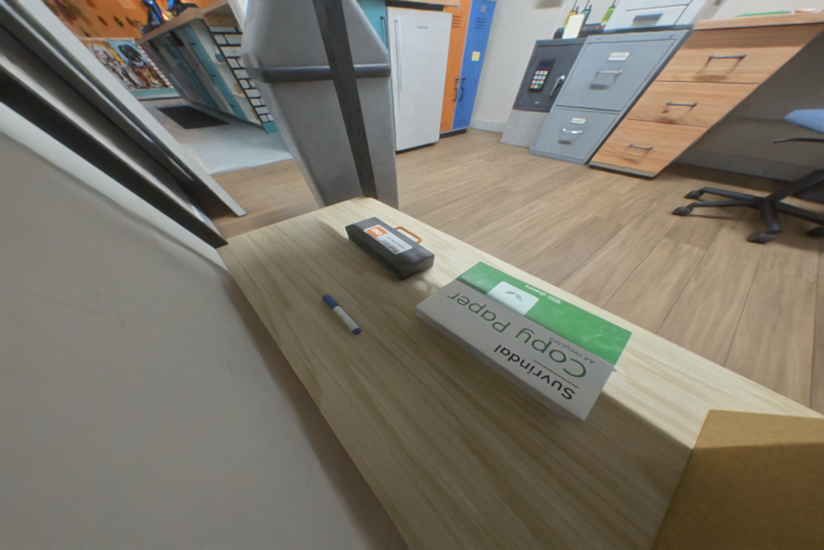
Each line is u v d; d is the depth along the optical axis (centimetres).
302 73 51.8
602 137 139.1
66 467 11.0
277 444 24.2
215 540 13.4
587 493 24.0
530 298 37.4
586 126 140.7
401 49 125.2
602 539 21.7
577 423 28.5
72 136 31.9
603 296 71.9
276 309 42.4
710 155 144.7
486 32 159.7
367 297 44.1
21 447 10.4
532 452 26.5
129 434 14.2
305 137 63.5
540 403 30.2
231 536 14.2
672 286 74.4
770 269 79.3
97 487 11.3
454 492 24.2
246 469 18.8
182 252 47.6
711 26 88.5
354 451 26.9
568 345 31.3
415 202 120.6
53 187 28.8
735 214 106.1
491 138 210.3
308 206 119.5
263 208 118.8
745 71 91.2
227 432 20.3
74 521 9.9
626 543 21.5
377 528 26.5
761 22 81.7
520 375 28.5
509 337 32.3
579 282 76.5
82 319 17.7
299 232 61.1
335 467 29.6
